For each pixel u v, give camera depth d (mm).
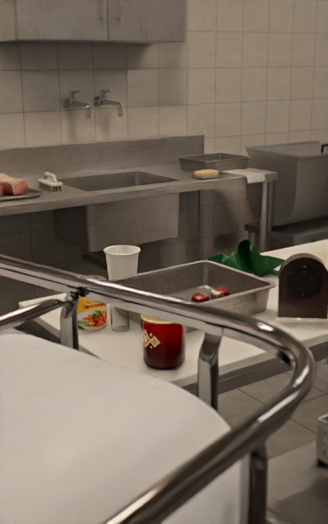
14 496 507
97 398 640
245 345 1402
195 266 1745
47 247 3667
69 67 3512
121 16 3212
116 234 3241
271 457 2653
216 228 4291
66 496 520
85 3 3145
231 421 2921
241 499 583
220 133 4144
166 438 605
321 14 4385
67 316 890
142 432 601
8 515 491
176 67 3868
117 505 534
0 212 2799
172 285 1710
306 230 4031
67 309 894
